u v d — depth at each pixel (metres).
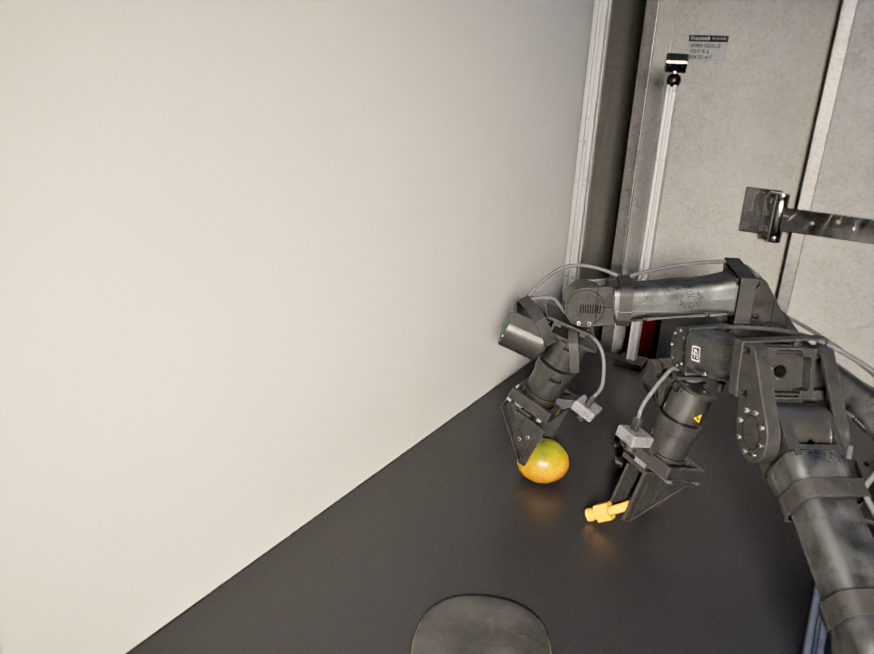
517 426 1.096
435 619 0.824
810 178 1.743
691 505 1.087
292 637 0.800
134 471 0.723
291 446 0.933
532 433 1.084
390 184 0.993
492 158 1.234
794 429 0.704
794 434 0.698
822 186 1.736
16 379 0.597
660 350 2.157
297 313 0.885
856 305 1.765
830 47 1.725
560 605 0.868
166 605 0.803
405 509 1.042
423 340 1.168
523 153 1.335
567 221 1.607
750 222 1.915
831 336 1.813
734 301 0.987
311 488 0.992
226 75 0.713
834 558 0.625
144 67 0.635
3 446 0.600
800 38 1.753
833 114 1.684
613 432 1.300
